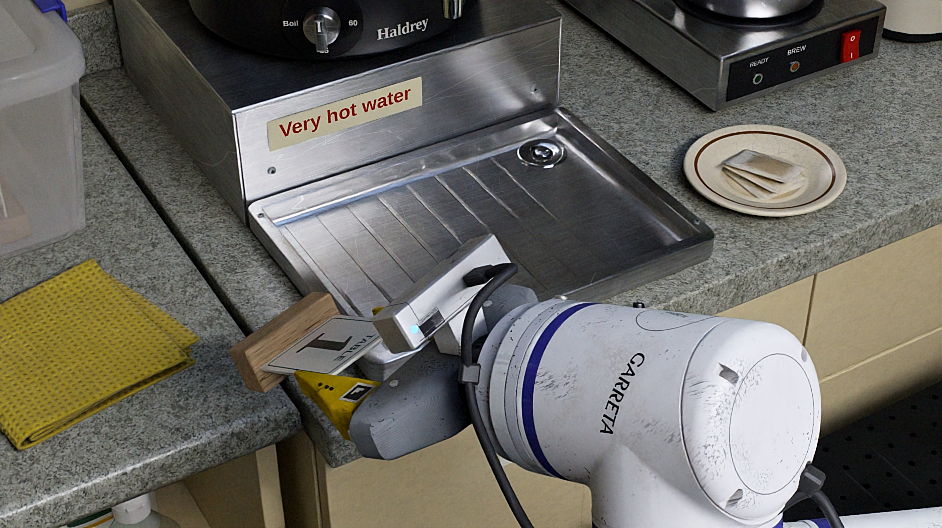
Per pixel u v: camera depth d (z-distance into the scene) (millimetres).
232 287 1254
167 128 1452
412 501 1235
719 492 720
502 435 818
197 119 1347
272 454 1199
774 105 1477
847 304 1408
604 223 1313
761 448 734
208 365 1175
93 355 1168
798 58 1460
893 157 1402
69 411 1116
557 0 1656
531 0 1400
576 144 1406
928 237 1418
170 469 1109
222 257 1287
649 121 1456
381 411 864
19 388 1137
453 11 1191
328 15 1251
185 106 1369
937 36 1560
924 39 1560
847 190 1360
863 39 1495
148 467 1098
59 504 1072
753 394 727
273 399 1143
